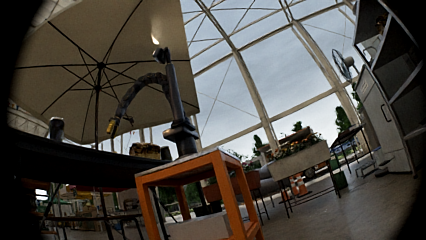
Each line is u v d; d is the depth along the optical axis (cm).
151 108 368.4
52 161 64.7
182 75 299.4
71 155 60.8
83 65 245.0
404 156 78.8
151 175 77.8
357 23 77.4
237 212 62.7
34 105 211.1
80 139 367.1
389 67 91.6
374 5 63.2
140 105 356.2
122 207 867.6
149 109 368.7
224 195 66.0
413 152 72.8
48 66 192.3
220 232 67.6
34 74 178.5
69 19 138.2
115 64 275.0
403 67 84.8
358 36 88.7
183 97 365.2
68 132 319.2
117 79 303.0
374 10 66.9
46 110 242.6
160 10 182.6
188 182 108.5
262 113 703.5
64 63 213.0
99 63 265.4
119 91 321.6
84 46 203.2
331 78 609.3
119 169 100.4
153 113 378.3
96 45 214.1
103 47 227.5
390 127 93.3
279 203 312.3
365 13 69.5
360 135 517.1
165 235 143.6
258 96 734.4
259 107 713.4
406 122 79.7
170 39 226.1
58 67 210.3
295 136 793.5
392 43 62.7
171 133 89.3
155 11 183.8
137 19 193.7
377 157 134.0
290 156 173.5
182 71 290.8
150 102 358.1
